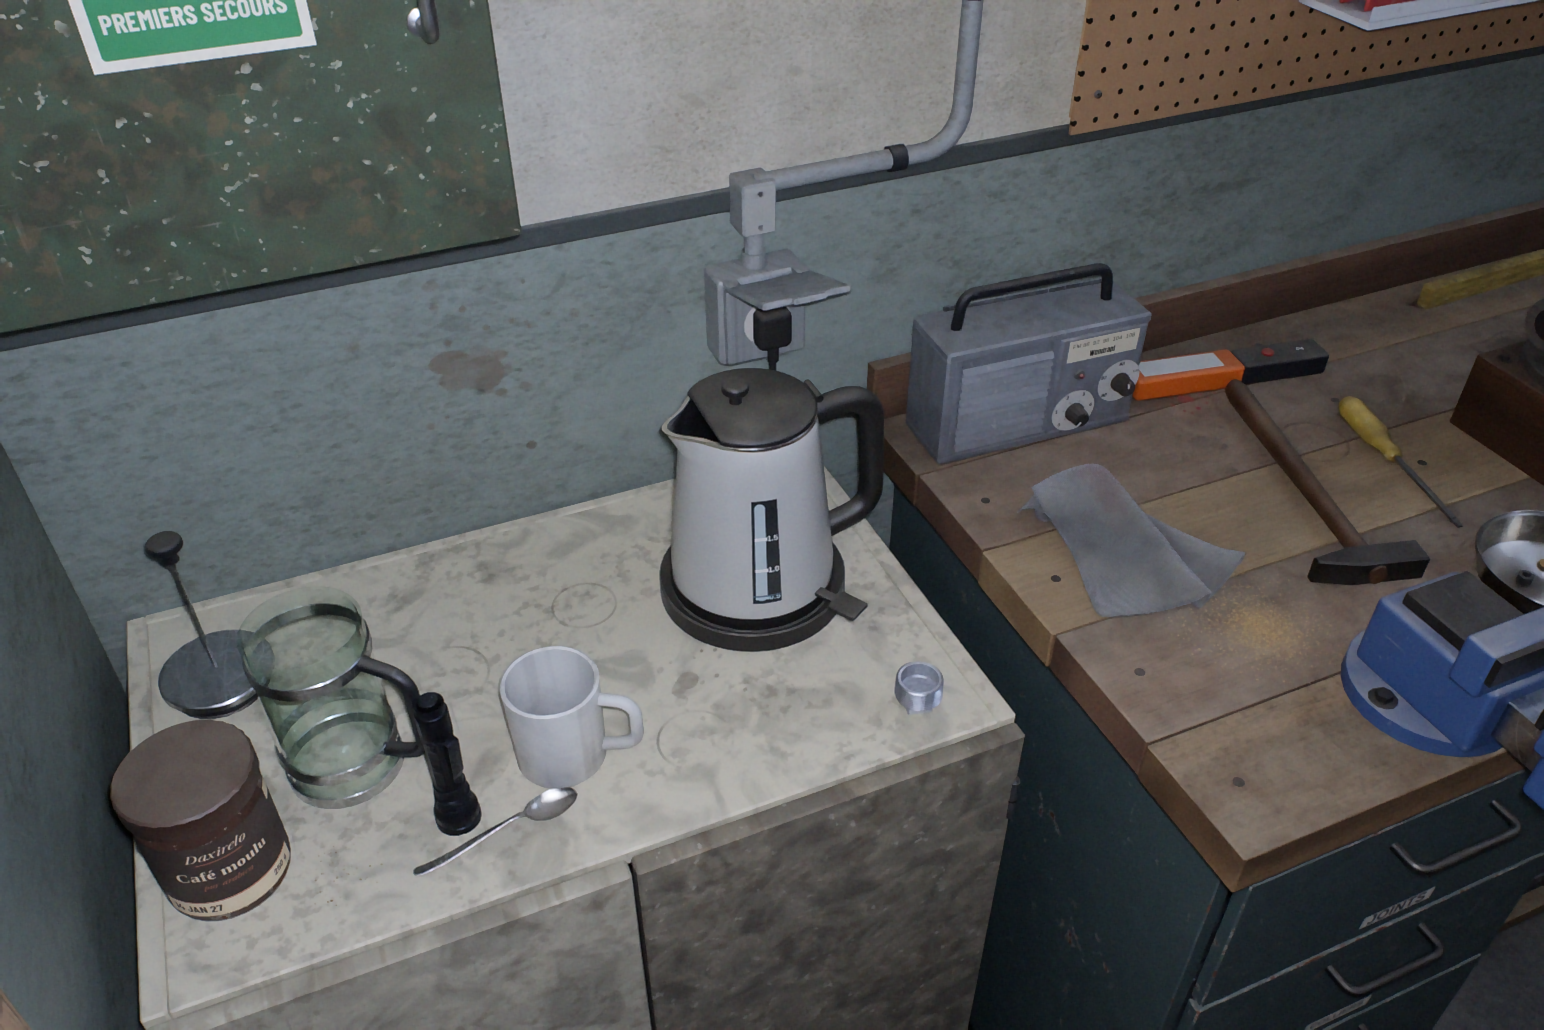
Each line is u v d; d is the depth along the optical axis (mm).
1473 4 1243
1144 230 1415
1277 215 1487
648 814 1006
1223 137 1379
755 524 1074
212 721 920
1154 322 1480
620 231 1147
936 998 1317
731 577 1109
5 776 830
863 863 1093
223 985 892
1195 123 1351
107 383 1044
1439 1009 1496
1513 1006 1806
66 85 743
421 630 1170
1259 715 1057
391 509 1233
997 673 1328
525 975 989
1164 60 1253
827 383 1362
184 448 1107
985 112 1234
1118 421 1386
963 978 1314
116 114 763
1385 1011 1409
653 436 1310
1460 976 1446
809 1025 1237
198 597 1205
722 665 1133
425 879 959
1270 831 965
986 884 1209
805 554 1116
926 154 1200
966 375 1260
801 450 1057
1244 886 975
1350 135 1456
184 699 1073
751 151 1156
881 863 1105
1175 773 1010
